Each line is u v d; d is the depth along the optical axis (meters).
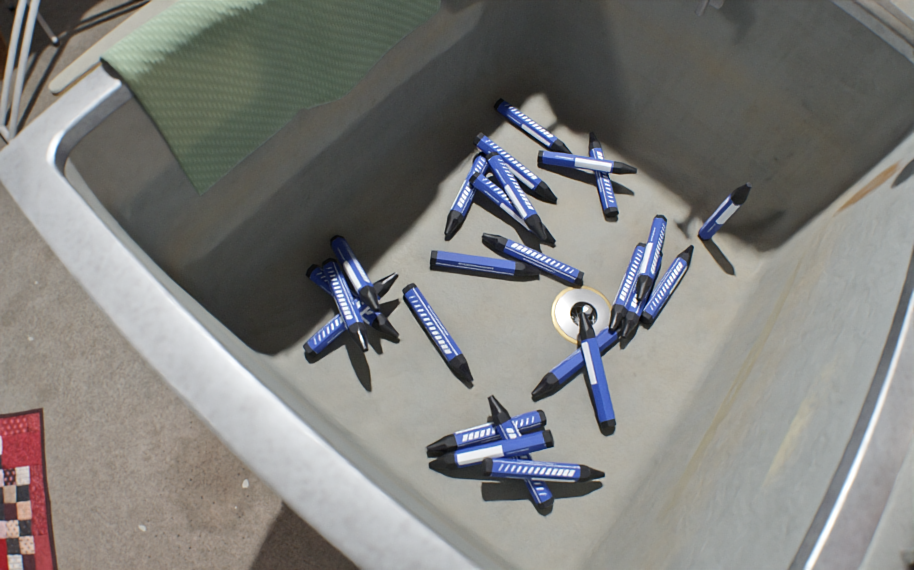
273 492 1.008
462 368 0.554
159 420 1.042
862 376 0.282
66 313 1.112
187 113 0.359
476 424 0.547
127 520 0.957
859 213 0.436
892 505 0.227
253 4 0.336
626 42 0.606
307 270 0.580
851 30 0.419
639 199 0.664
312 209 0.574
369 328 0.579
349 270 0.559
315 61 0.426
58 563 0.903
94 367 1.071
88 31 1.469
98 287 0.246
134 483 0.987
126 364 1.080
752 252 0.638
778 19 0.464
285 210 0.535
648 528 0.413
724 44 0.526
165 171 0.377
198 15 0.317
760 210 0.642
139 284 0.249
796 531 0.244
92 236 0.257
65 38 1.456
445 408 0.551
